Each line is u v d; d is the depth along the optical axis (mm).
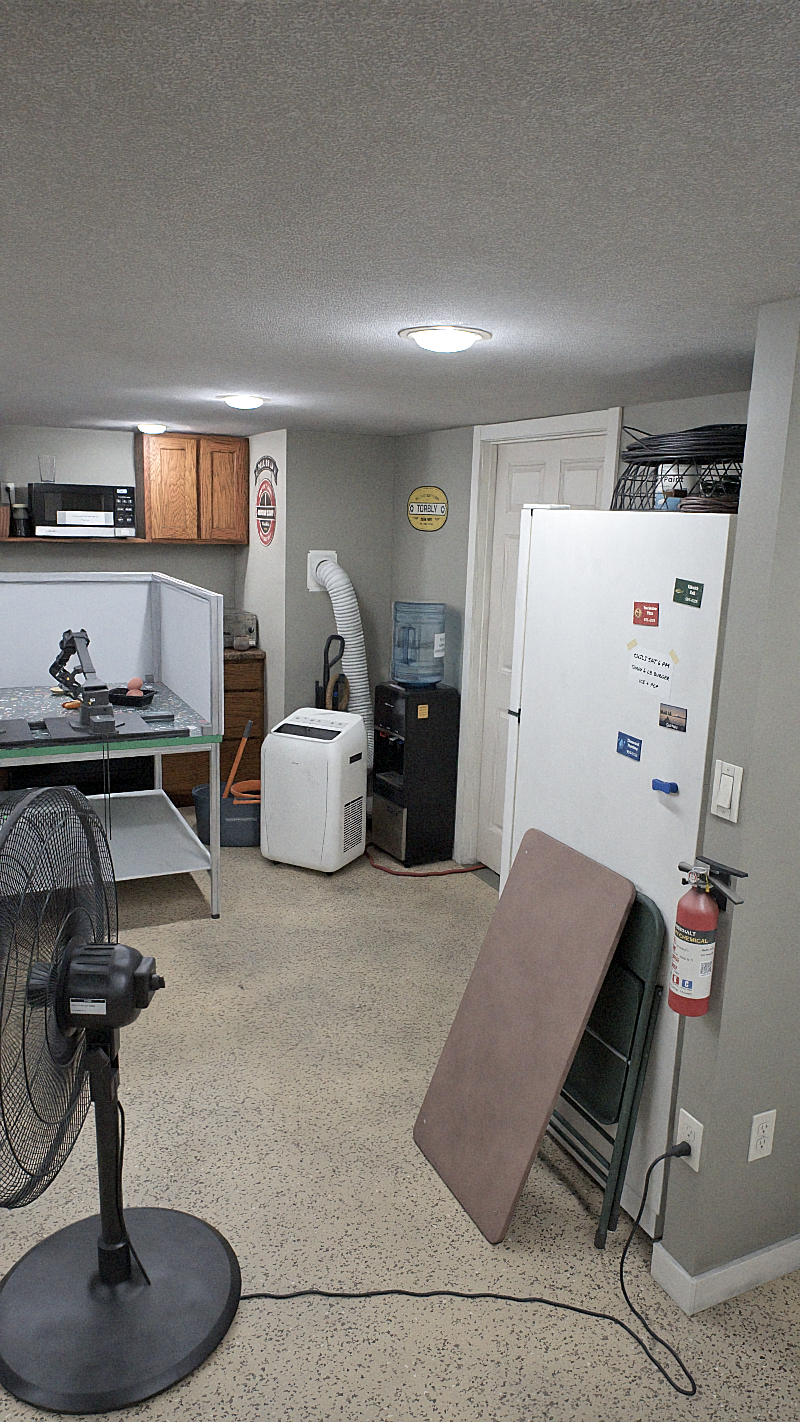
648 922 2218
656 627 2153
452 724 4645
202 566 5828
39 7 780
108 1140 1984
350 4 760
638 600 2203
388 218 1314
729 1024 1987
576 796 2470
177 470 5340
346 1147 2625
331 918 4088
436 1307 2107
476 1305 2116
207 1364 1949
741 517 1842
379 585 5311
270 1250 2253
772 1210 2179
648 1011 2194
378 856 4836
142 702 4355
